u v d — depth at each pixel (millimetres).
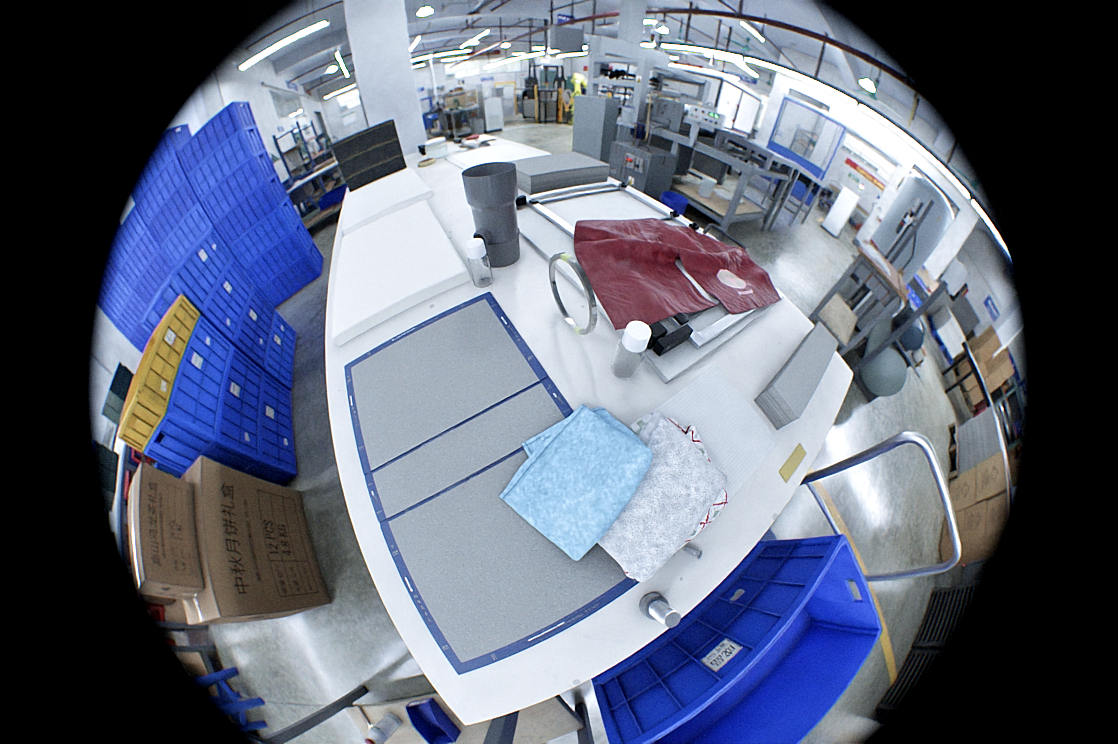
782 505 289
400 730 340
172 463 321
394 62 982
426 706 434
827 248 2526
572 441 321
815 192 2212
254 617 327
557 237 549
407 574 248
